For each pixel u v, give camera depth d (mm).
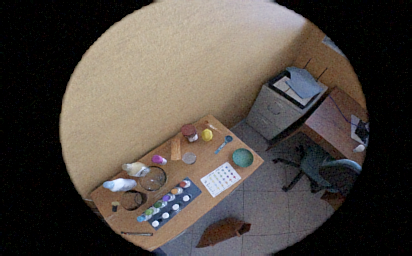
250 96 1071
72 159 351
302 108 883
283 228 1091
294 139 1525
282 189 1240
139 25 230
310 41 911
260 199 1224
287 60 986
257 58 659
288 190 1260
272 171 1352
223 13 328
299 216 1137
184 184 486
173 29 286
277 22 509
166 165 604
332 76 969
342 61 817
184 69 412
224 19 348
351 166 524
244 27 424
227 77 618
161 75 372
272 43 632
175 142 642
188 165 606
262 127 1397
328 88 1065
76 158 363
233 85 722
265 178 1319
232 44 459
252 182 1300
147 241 449
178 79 429
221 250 1006
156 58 320
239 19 380
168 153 631
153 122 514
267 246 1012
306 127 809
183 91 492
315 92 931
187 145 651
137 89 354
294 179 1215
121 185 457
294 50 915
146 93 386
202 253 988
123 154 534
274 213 1161
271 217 1144
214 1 280
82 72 222
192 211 516
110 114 352
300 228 1078
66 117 257
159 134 610
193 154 631
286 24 563
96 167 468
